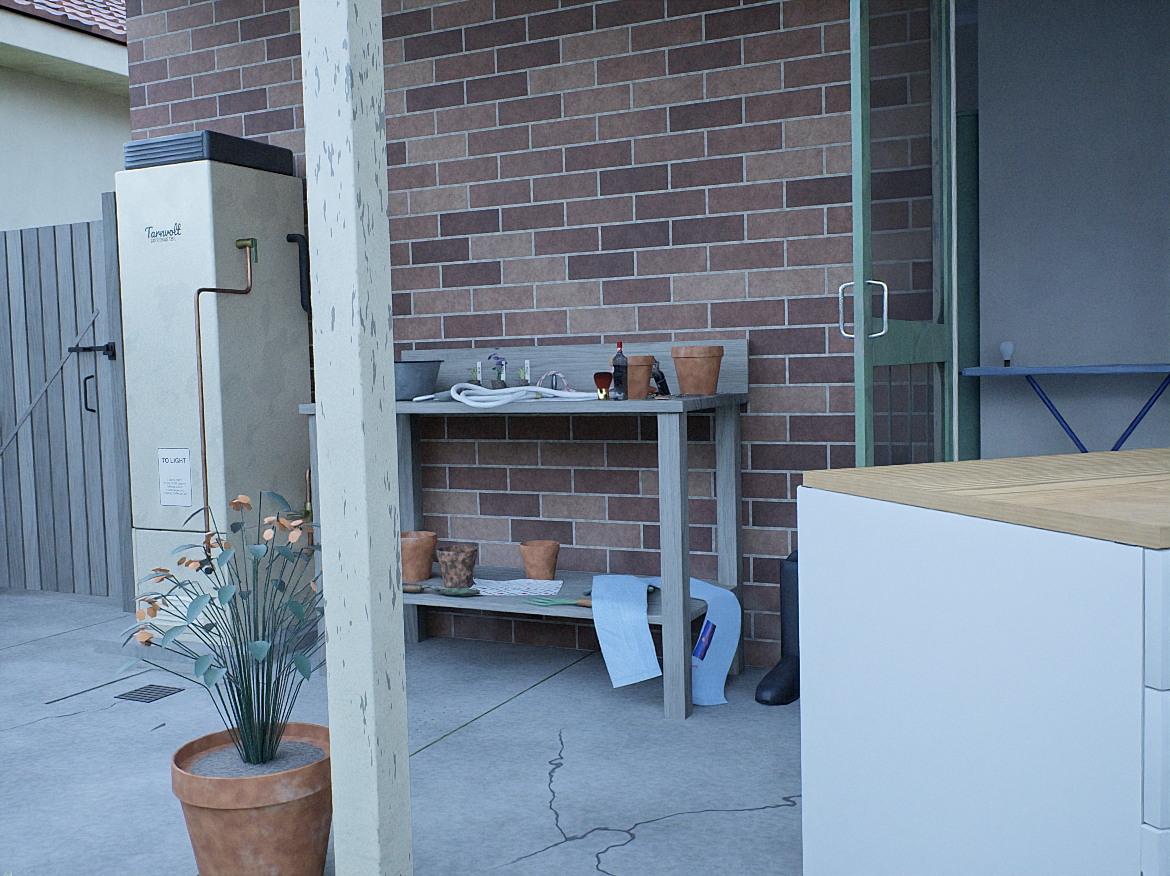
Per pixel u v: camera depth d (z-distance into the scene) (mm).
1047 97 4634
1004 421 4792
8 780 2636
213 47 4208
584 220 3599
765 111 3322
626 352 3529
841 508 1473
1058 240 4653
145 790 2553
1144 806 1019
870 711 1430
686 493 2958
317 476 3426
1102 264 4588
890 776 1394
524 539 3773
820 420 3314
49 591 4956
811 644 1561
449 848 2206
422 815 2372
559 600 3140
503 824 2315
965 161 4879
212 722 3037
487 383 3753
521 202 3692
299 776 1930
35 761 2763
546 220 3657
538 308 3691
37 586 4723
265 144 3848
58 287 4565
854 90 2223
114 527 4503
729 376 3389
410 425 3809
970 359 4925
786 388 3351
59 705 3224
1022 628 1159
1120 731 1040
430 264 3860
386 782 1775
